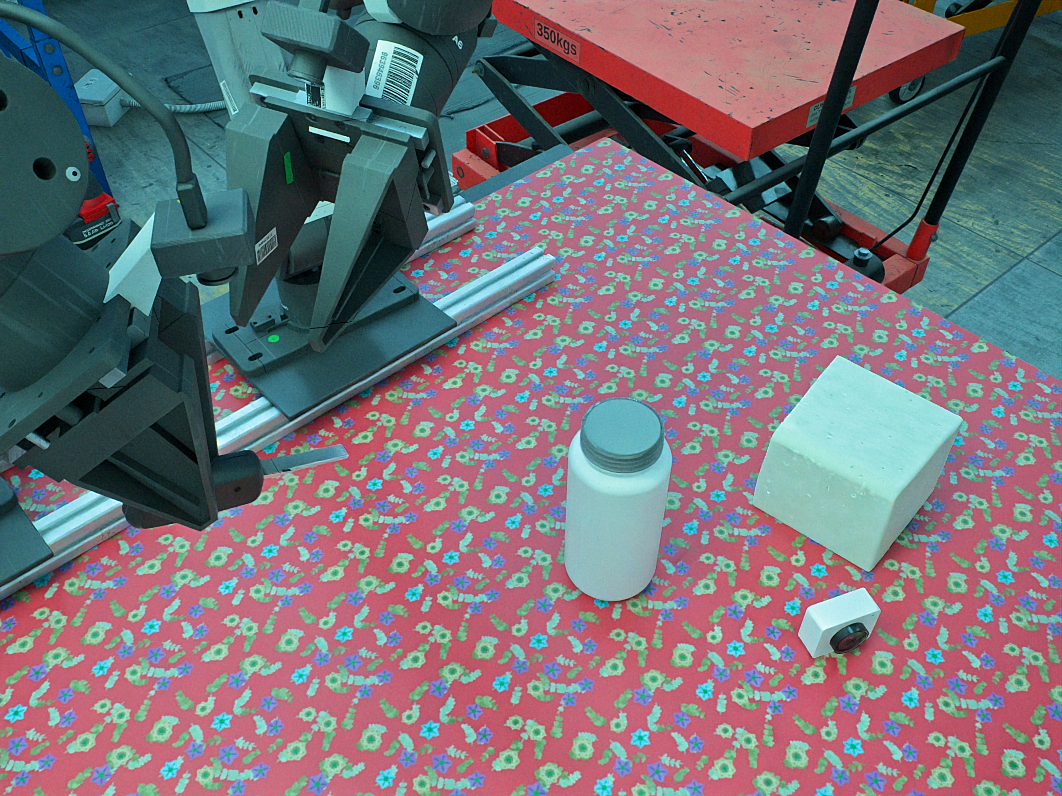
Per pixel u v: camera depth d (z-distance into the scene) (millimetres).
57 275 371
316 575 786
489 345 981
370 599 771
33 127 298
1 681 720
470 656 736
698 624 756
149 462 431
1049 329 2070
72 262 380
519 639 746
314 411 901
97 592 774
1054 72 2879
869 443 765
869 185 2454
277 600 770
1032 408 921
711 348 979
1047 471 867
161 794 662
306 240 833
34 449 387
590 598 772
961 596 775
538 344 982
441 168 503
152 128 2636
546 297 1034
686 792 664
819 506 785
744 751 684
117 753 682
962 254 2254
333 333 499
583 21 1667
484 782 668
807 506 794
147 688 716
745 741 689
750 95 1488
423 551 803
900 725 698
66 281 374
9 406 380
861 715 704
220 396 929
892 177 2480
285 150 492
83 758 679
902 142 2599
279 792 663
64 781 668
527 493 847
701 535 816
